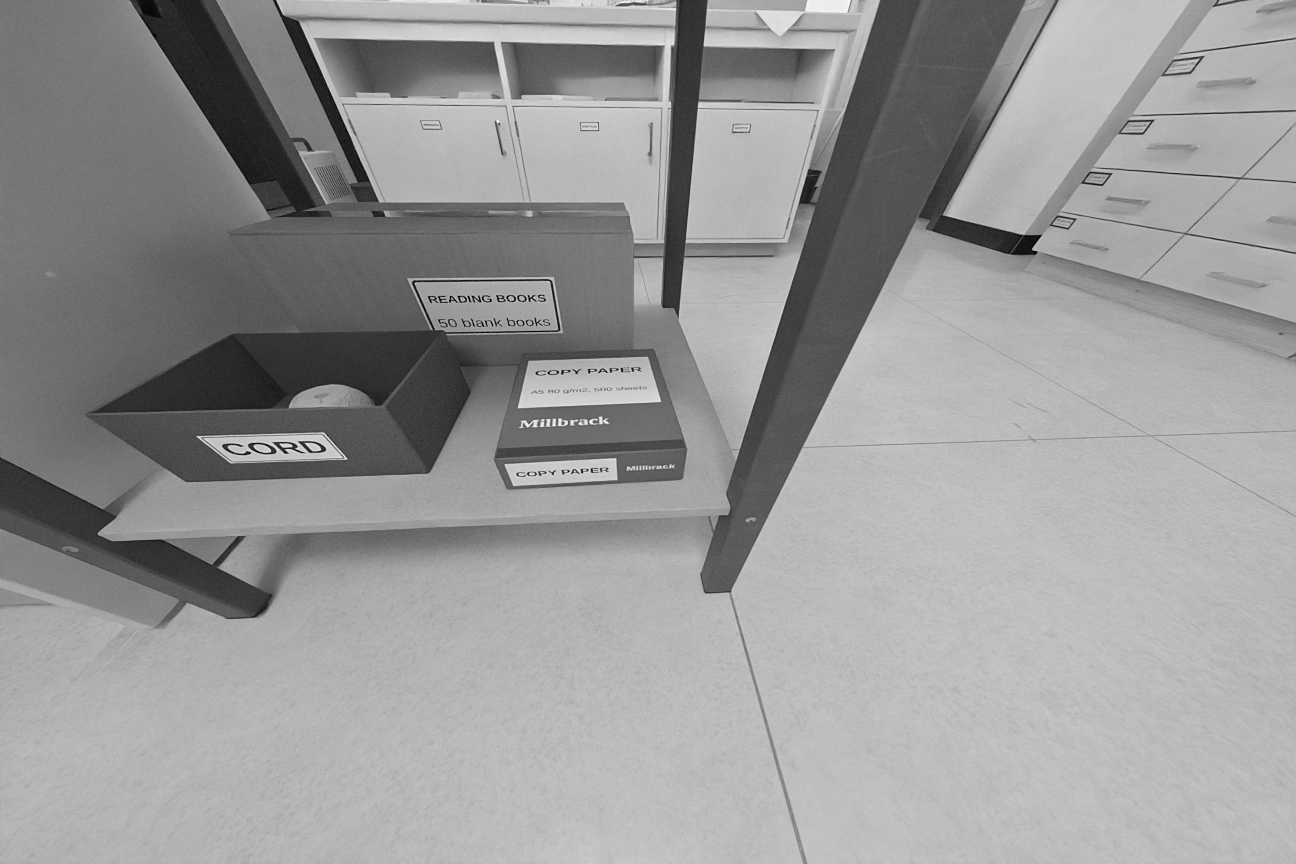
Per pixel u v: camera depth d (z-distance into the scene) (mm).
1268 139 997
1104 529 564
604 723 374
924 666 417
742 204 1584
